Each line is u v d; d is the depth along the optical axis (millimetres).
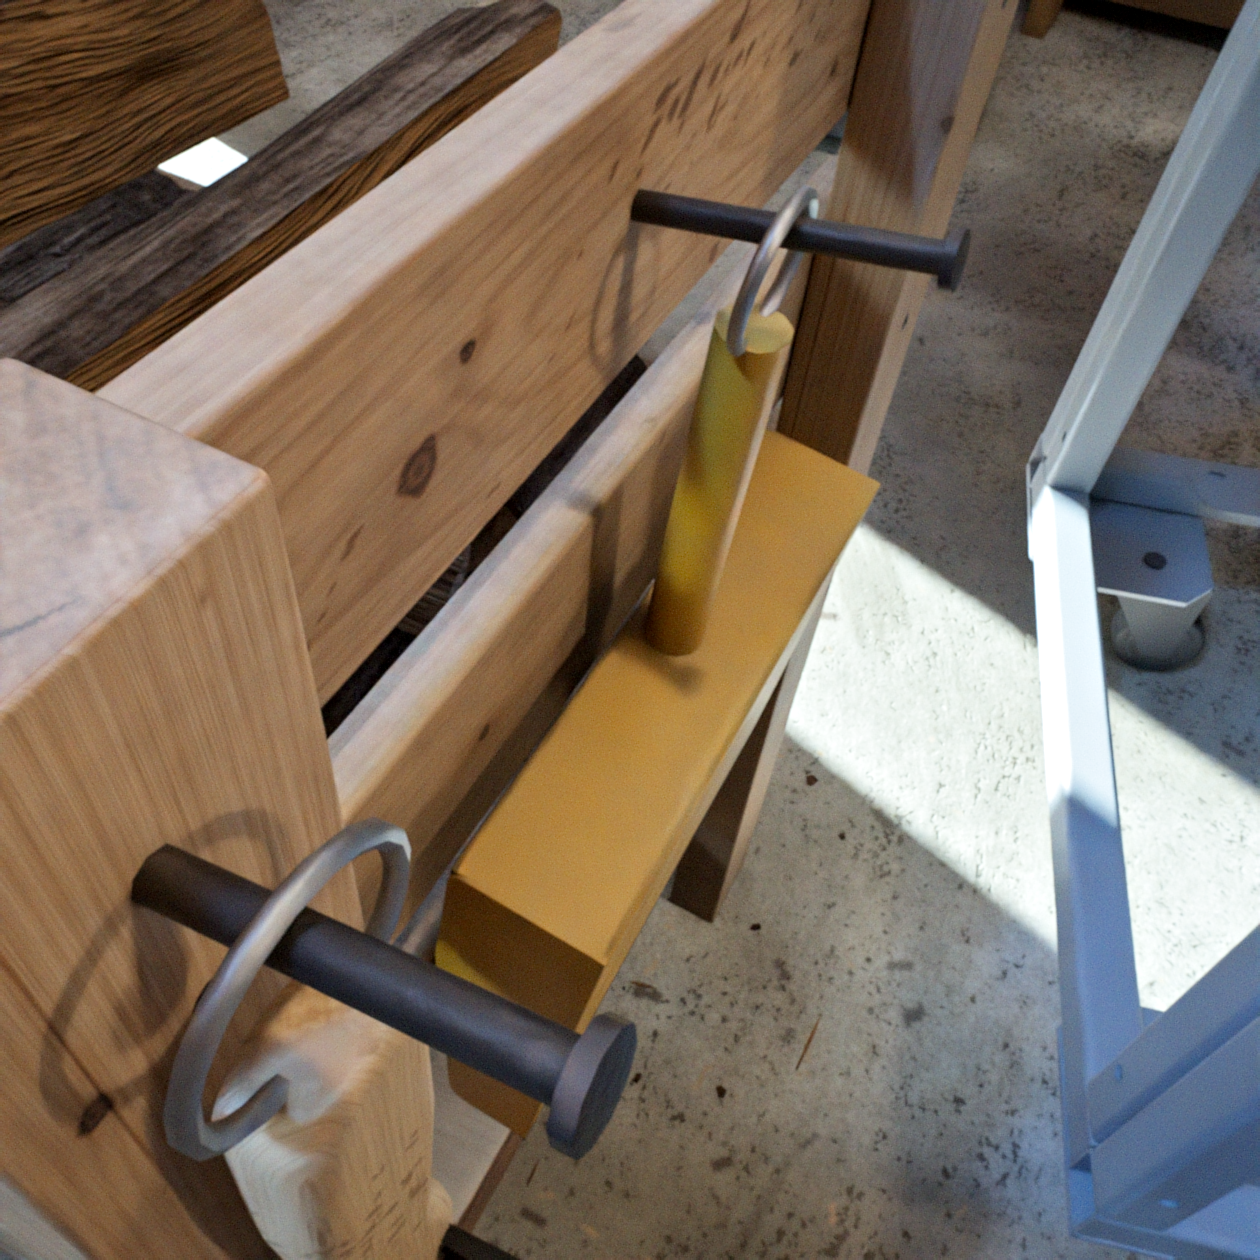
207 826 147
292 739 158
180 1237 195
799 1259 757
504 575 339
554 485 365
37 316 310
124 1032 150
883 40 410
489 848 338
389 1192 197
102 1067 149
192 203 361
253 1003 182
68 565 117
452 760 334
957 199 1621
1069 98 1836
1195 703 1078
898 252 265
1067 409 998
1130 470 1033
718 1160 791
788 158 393
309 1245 180
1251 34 758
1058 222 1601
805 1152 799
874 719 1038
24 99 430
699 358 412
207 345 189
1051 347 1417
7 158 433
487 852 337
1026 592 1153
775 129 367
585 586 381
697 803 362
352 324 201
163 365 185
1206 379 1397
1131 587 995
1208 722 1065
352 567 235
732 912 907
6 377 134
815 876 933
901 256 265
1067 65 1909
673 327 1388
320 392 200
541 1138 792
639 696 380
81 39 441
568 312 280
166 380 182
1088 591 934
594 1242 754
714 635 401
